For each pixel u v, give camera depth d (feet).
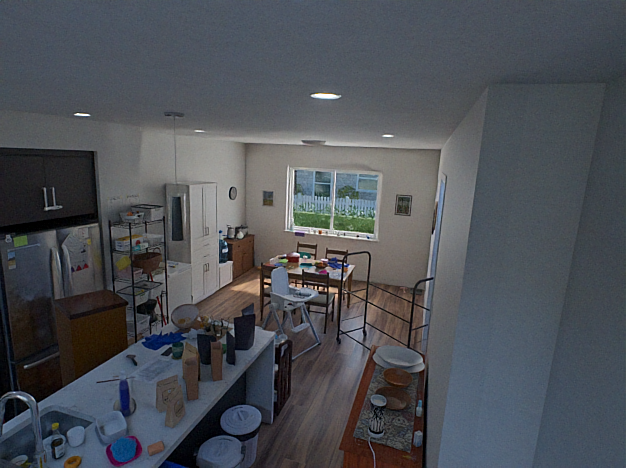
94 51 3.292
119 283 13.318
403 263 24.231
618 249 3.035
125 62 3.654
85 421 7.255
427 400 8.621
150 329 15.003
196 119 9.587
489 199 4.085
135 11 2.294
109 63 3.729
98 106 7.637
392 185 23.563
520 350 4.266
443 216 10.488
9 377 10.197
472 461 4.681
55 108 8.453
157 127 13.633
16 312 9.881
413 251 23.893
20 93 6.233
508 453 4.521
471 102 5.051
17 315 9.913
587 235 3.635
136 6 2.213
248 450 9.567
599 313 3.233
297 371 14.251
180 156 19.448
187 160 20.041
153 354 9.425
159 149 17.898
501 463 4.570
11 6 2.308
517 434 4.447
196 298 19.682
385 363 9.997
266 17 2.292
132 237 12.958
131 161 13.262
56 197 10.858
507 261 4.141
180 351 9.254
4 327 9.916
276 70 3.696
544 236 3.983
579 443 3.340
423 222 23.379
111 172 12.480
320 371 14.322
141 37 2.818
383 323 18.814
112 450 6.243
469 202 4.485
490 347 4.364
